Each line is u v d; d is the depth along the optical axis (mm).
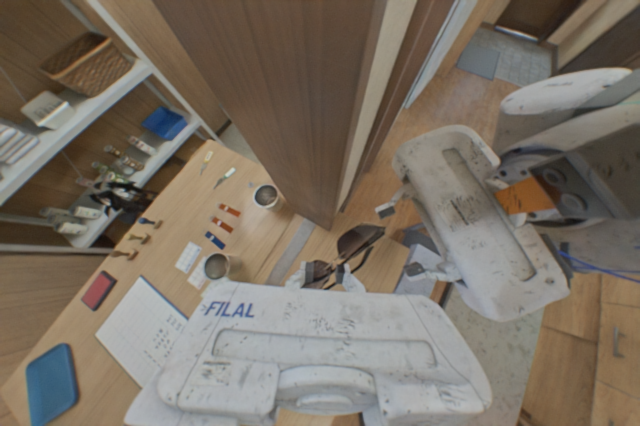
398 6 85
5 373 395
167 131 1158
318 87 76
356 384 67
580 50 1762
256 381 71
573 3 1894
